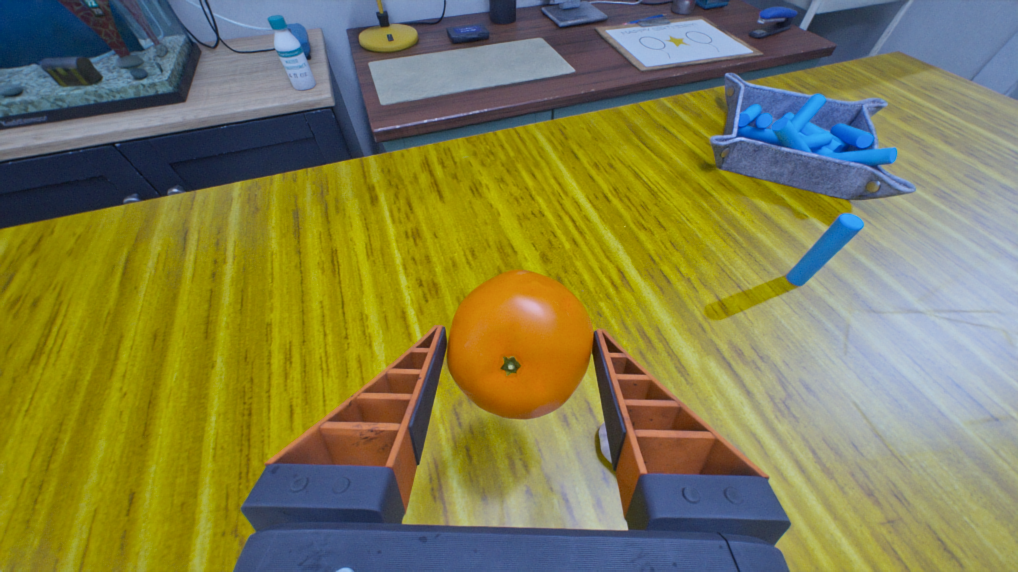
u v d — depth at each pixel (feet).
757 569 0.277
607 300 1.457
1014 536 0.999
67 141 2.243
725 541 0.291
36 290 1.469
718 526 0.335
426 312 1.418
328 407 1.197
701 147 2.095
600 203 1.803
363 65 2.913
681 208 1.784
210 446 1.123
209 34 3.080
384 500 0.343
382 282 1.503
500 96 2.628
